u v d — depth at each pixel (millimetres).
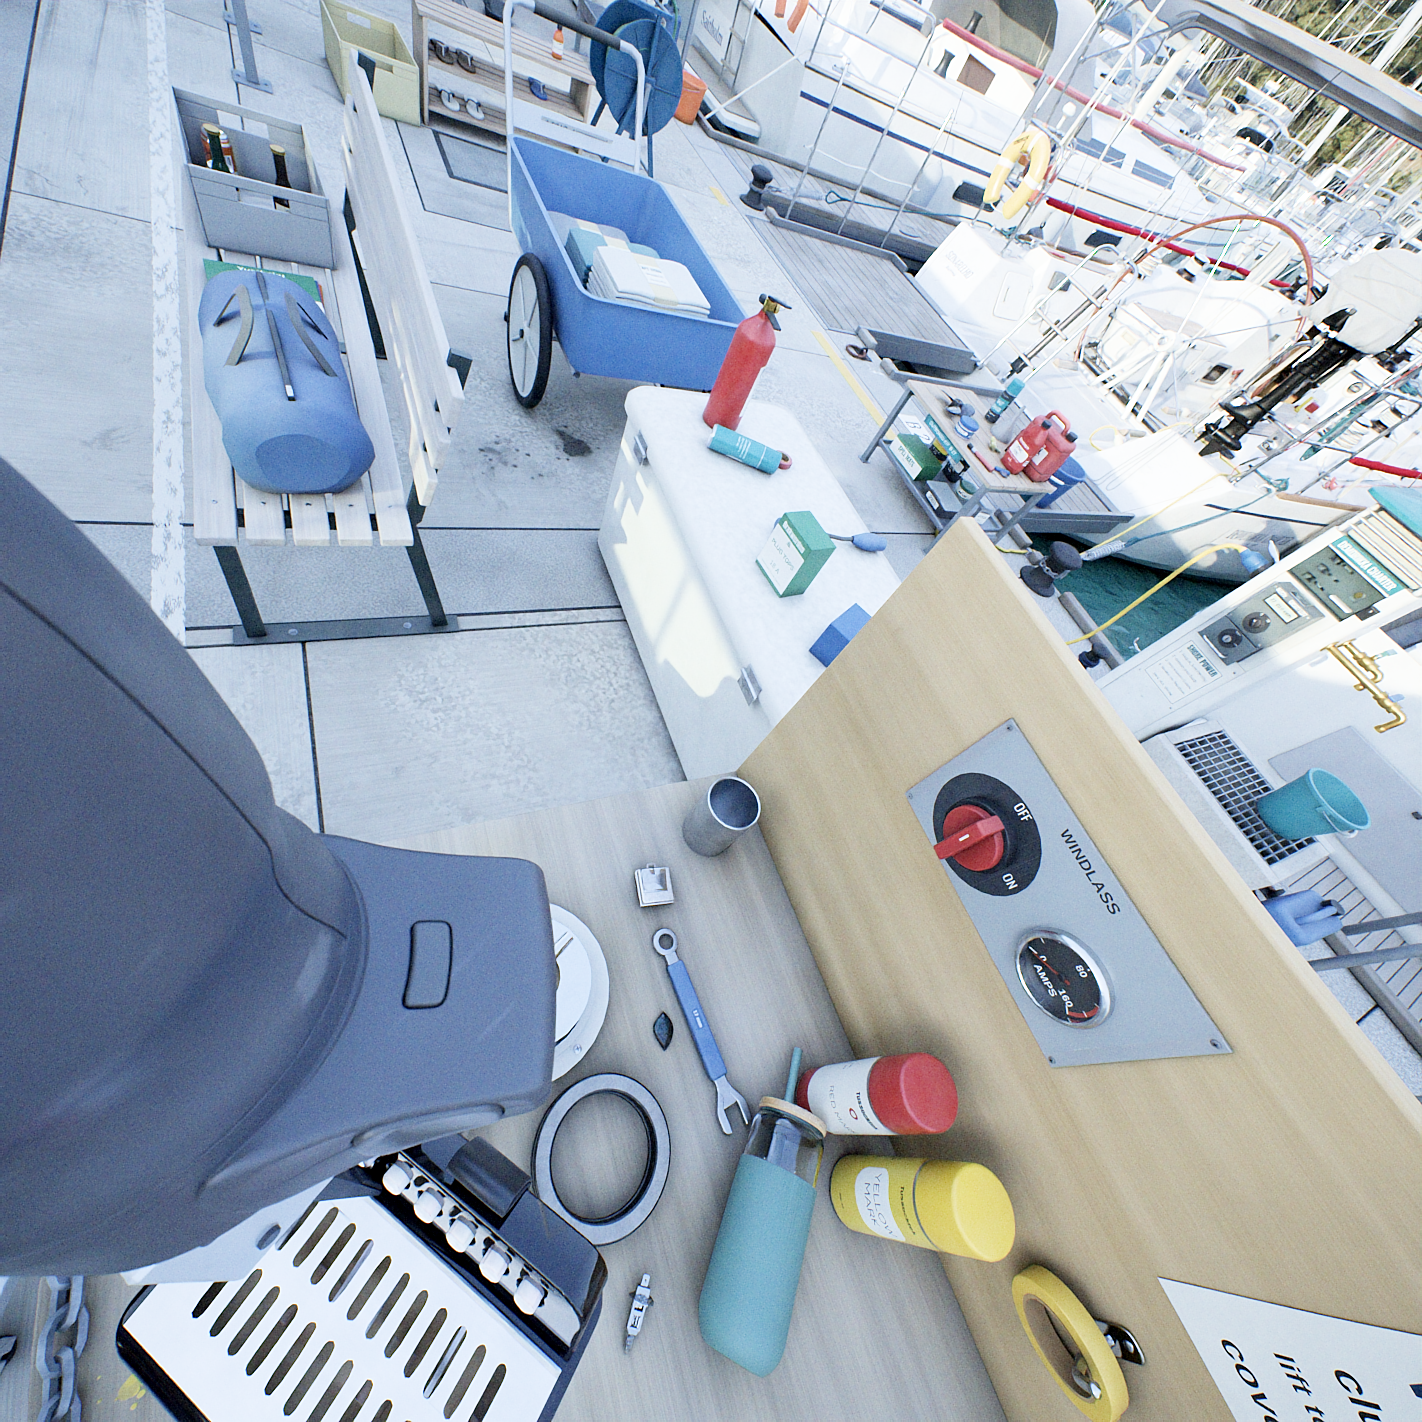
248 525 1291
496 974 161
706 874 830
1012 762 530
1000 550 3314
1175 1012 443
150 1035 95
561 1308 261
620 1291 577
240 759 107
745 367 1657
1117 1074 487
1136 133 9036
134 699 83
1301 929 2072
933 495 3014
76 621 77
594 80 3692
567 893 752
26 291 1977
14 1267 110
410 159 3317
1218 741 2476
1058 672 490
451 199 3251
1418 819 2818
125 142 2537
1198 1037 433
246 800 106
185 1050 106
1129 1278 502
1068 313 5612
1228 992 417
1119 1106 489
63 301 2007
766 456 1732
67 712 74
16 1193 98
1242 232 10344
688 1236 615
